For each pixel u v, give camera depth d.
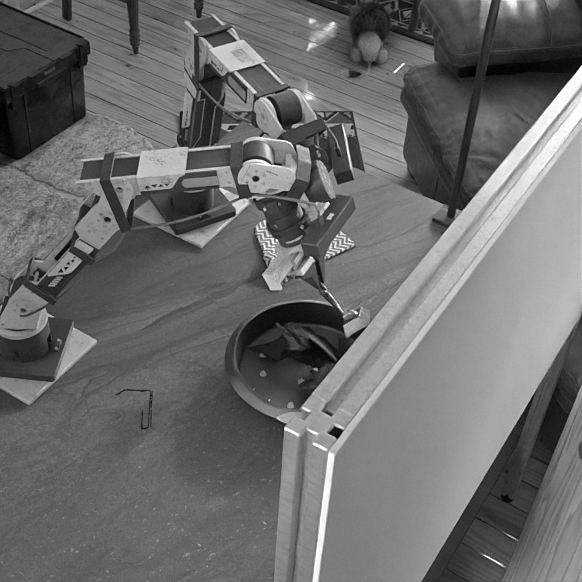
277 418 1.633
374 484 0.888
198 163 1.463
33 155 3.452
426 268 0.876
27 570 1.458
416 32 4.291
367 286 1.936
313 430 0.739
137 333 1.816
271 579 1.466
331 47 4.178
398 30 4.296
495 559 2.428
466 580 2.384
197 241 1.994
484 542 2.462
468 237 0.924
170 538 1.508
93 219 1.504
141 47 4.106
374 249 2.017
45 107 3.410
